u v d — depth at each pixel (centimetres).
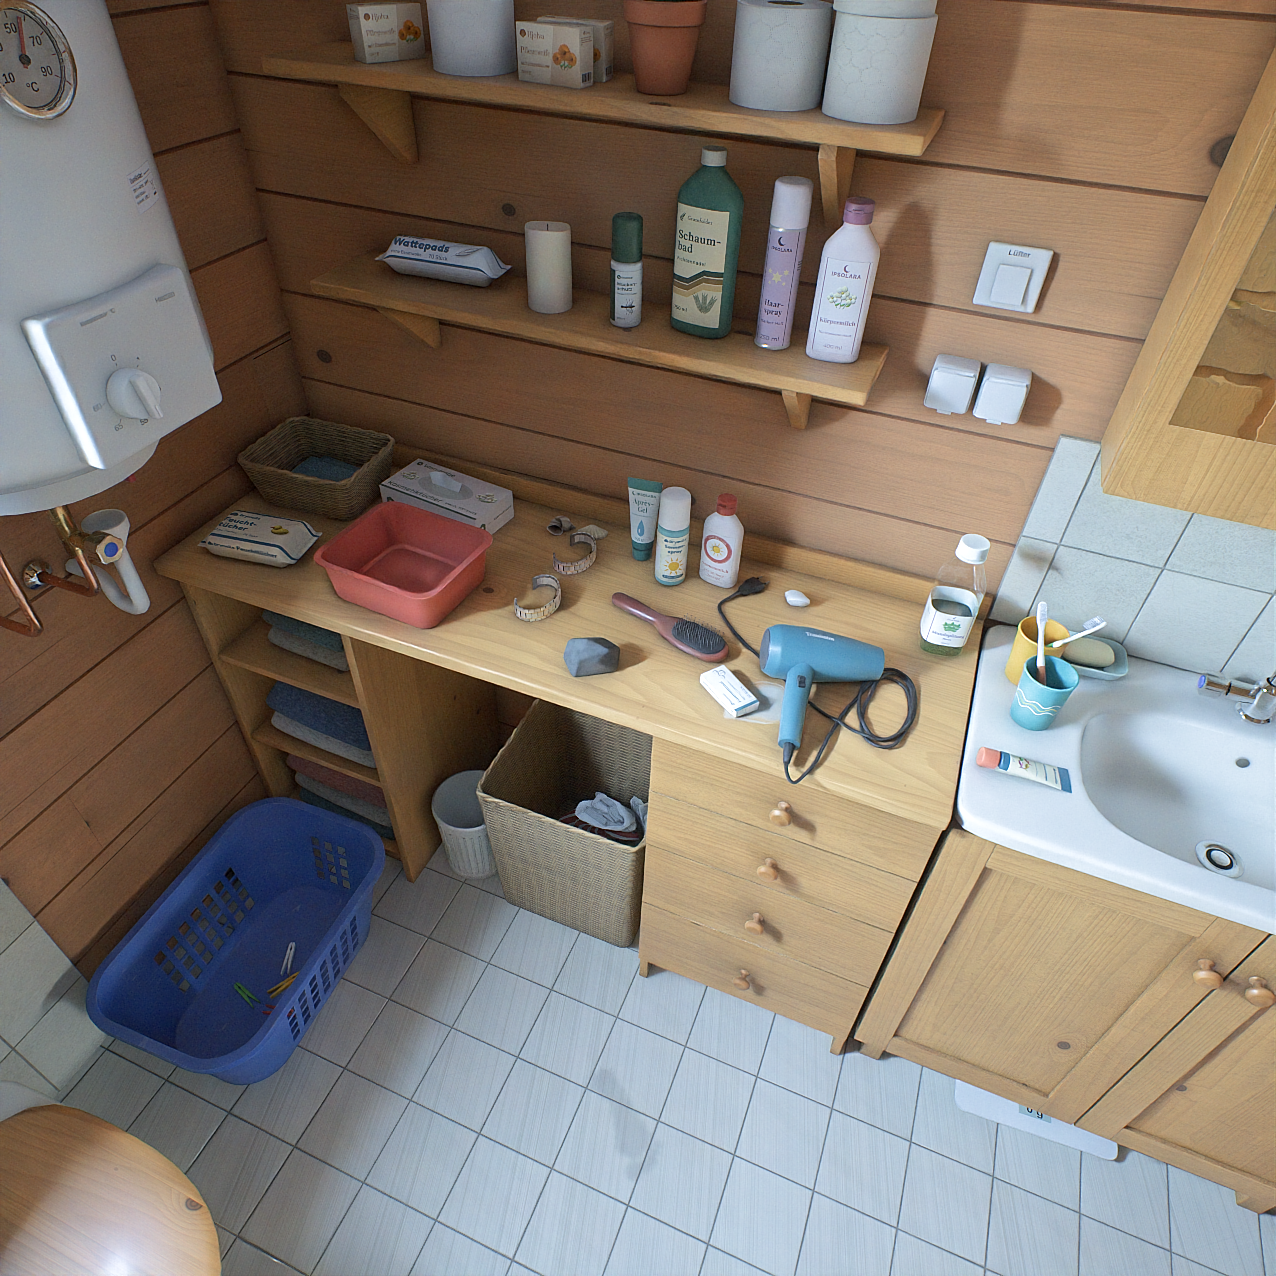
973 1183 159.7
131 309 83.6
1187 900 109.7
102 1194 114.7
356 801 196.3
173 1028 174.5
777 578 154.3
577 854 170.4
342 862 205.9
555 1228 152.4
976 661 139.9
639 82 106.1
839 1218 154.9
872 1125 166.7
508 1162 159.9
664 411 147.6
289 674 167.8
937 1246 152.4
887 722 129.1
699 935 163.4
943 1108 169.2
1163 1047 131.7
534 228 126.4
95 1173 116.5
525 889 190.2
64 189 75.7
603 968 188.3
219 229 146.7
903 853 126.6
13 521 127.4
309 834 190.5
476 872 200.9
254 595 146.6
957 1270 149.7
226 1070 155.9
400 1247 149.7
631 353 124.0
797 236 113.5
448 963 188.1
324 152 141.7
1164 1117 144.3
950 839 121.1
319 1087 168.5
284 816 189.5
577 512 166.7
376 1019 178.8
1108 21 95.5
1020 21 98.3
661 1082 171.2
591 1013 180.9
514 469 168.4
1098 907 119.4
